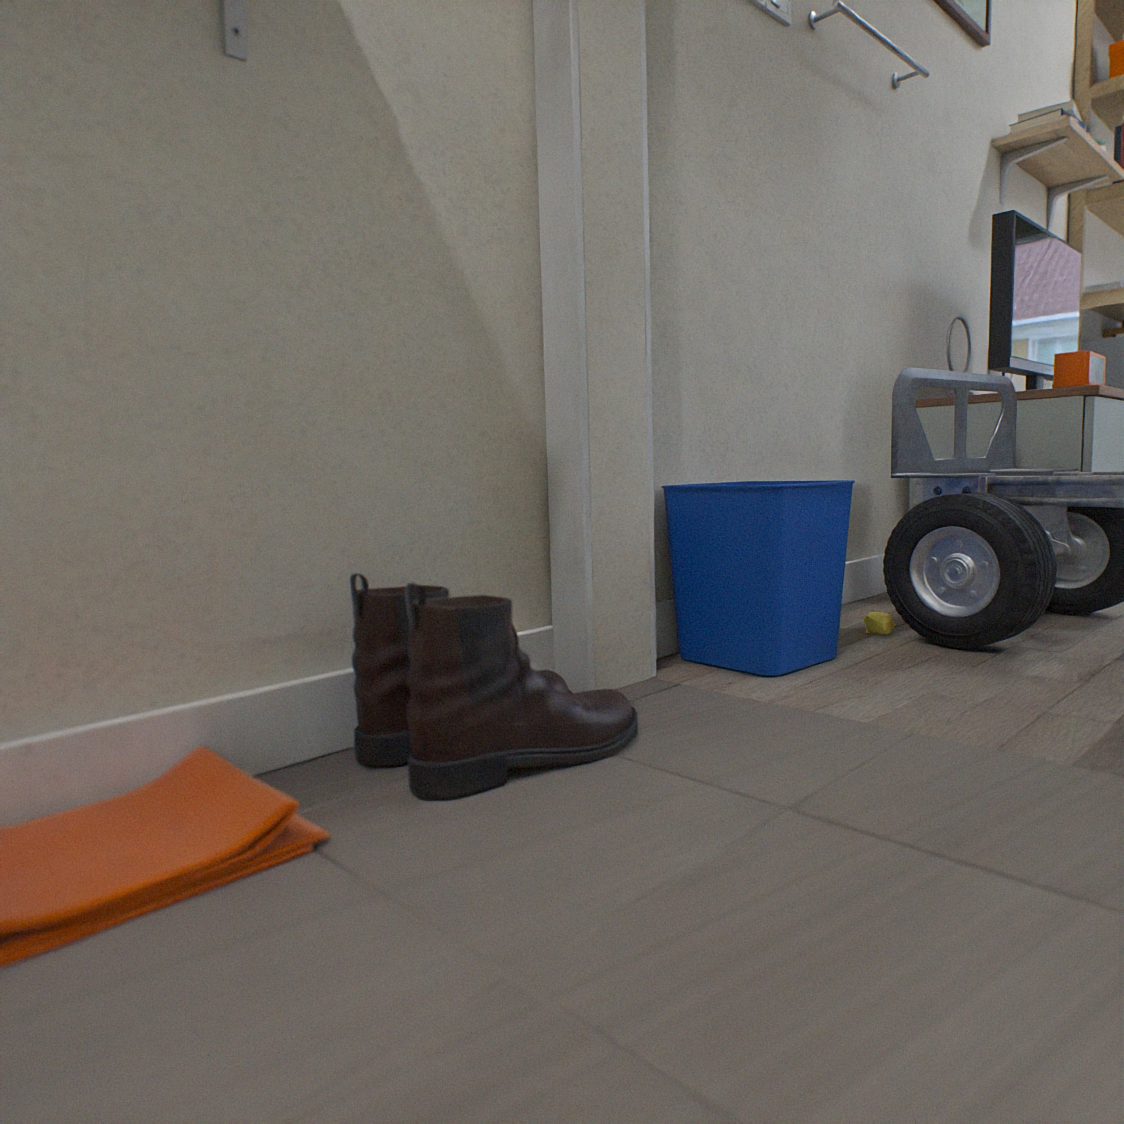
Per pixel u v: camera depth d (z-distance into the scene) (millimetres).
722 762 851
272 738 861
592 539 1094
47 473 715
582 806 753
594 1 1037
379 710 855
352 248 908
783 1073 416
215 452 816
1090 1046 428
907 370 1405
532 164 1085
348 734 925
